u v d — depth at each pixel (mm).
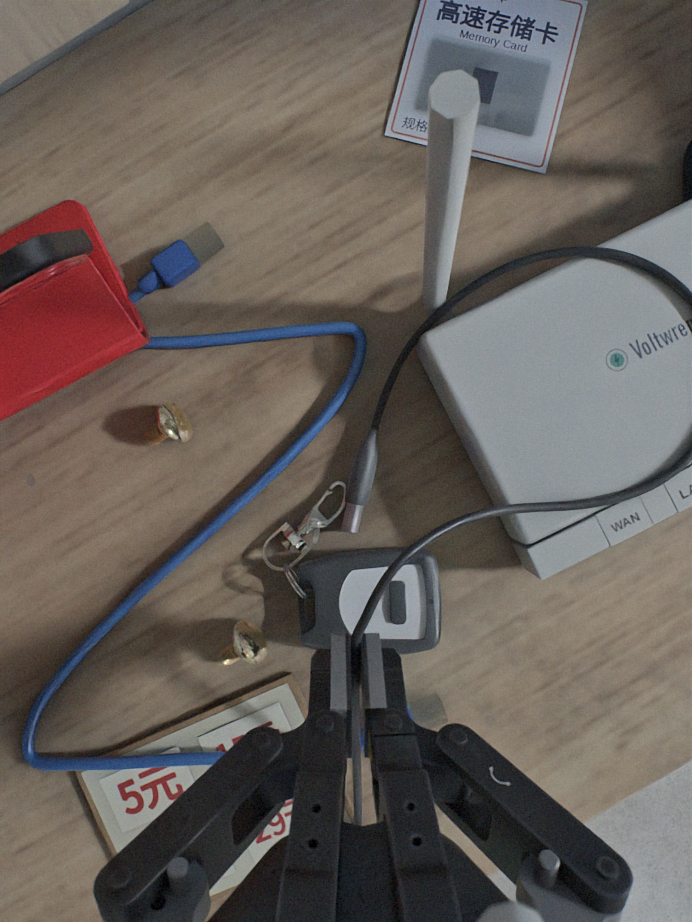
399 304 275
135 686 277
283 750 176
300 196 278
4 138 284
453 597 272
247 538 276
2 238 275
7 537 280
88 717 277
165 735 272
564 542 241
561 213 273
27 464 281
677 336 240
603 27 274
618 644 268
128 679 277
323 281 277
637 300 241
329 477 275
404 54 277
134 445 279
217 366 278
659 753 267
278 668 274
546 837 146
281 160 279
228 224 279
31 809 277
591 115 273
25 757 271
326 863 136
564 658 269
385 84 277
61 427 280
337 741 173
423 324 253
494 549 271
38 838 277
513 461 242
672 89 272
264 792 172
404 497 273
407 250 275
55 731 278
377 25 278
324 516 275
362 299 276
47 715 278
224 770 164
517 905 54
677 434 240
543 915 137
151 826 149
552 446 242
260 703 270
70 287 245
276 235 278
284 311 277
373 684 194
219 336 273
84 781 273
